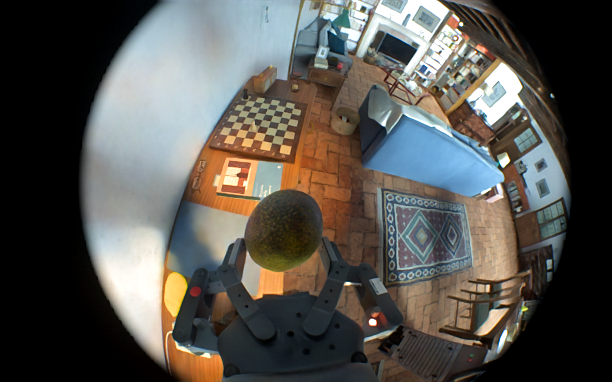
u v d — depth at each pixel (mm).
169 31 152
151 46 130
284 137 619
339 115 1936
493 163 1498
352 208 1489
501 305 944
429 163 1422
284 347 52
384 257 1352
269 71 697
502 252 1993
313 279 1131
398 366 845
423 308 1198
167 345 181
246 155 565
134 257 194
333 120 1815
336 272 108
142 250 229
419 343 690
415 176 1679
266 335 52
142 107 187
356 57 3360
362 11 2336
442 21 1985
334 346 55
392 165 1538
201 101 426
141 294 183
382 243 1408
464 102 2819
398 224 1544
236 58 537
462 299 1096
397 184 1777
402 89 3091
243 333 54
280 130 629
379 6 2154
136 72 129
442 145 1167
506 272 1809
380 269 1298
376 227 1470
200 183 434
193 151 465
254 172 513
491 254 1839
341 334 63
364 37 2861
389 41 2785
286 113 680
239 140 559
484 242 1888
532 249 1915
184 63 265
